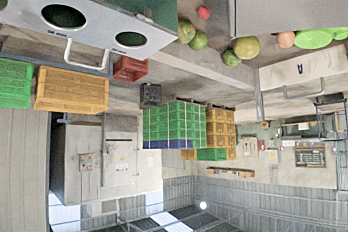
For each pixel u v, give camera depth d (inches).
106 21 9.80
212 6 14.48
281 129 295.69
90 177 199.81
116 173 215.18
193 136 153.77
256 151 327.26
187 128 149.37
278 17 10.66
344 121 224.11
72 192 186.33
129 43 13.89
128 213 334.91
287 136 271.40
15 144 106.67
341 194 234.43
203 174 412.51
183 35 15.38
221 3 14.13
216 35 18.57
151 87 118.46
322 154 253.00
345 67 18.87
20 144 108.45
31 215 106.96
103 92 72.04
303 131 275.41
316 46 17.53
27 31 59.46
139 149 241.64
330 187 241.77
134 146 233.58
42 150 116.14
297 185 274.94
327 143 250.06
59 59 82.21
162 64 91.77
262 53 22.31
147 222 340.68
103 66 12.92
